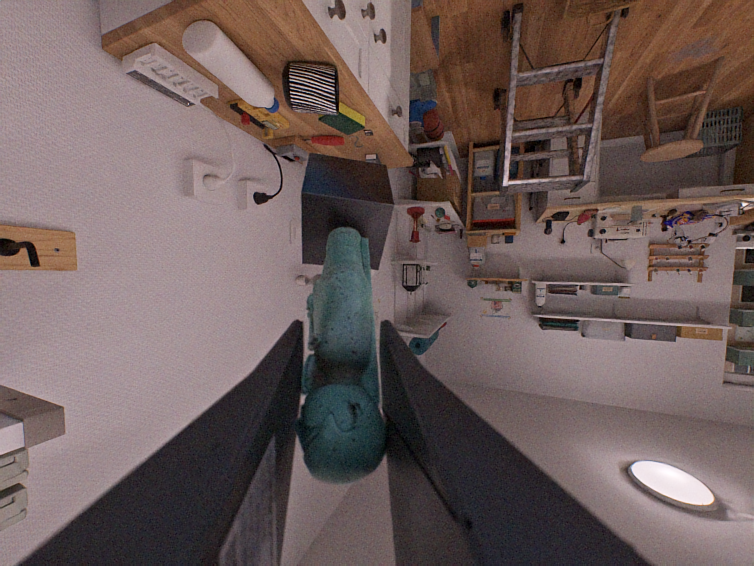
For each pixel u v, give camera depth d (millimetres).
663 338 2391
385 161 1052
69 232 504
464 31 1474
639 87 1886
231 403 53
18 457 280
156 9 477
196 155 728
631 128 2407
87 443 551
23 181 464
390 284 2141
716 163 2366
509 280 2766
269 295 985
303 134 856
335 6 548
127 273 601
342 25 628
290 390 72
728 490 1653
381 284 1968
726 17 1370
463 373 3204
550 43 1541
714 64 1672
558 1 1304
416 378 64
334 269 97
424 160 2064
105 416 575
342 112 690
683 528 1397
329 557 1225
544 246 2848
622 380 2678
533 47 1570
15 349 463
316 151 958
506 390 3031
